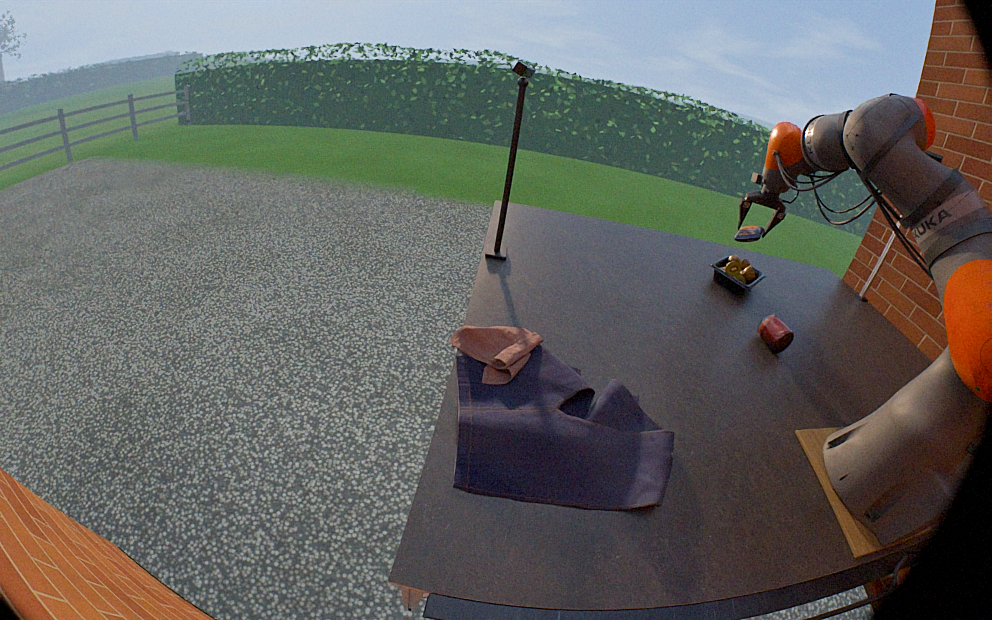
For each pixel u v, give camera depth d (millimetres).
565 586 267
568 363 626
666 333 713
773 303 842
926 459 161
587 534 328
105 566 362
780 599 180
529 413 495
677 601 223
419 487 392
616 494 375
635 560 285
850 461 281
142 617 262
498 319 737
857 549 181
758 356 625
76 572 239
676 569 262
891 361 534
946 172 195
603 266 986
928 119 226
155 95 6852
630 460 419
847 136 356
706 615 198
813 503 282
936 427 164
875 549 165
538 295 829
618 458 426
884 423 253
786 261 1165
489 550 315
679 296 860
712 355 639
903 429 213
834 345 635
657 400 535
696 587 233
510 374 588
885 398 423
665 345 675
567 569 287
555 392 536
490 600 257
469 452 445
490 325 718
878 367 524
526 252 1025
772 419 456
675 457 422
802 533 247
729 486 355
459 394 546
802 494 303
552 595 258
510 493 388
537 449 438
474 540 327
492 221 1210
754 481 351
